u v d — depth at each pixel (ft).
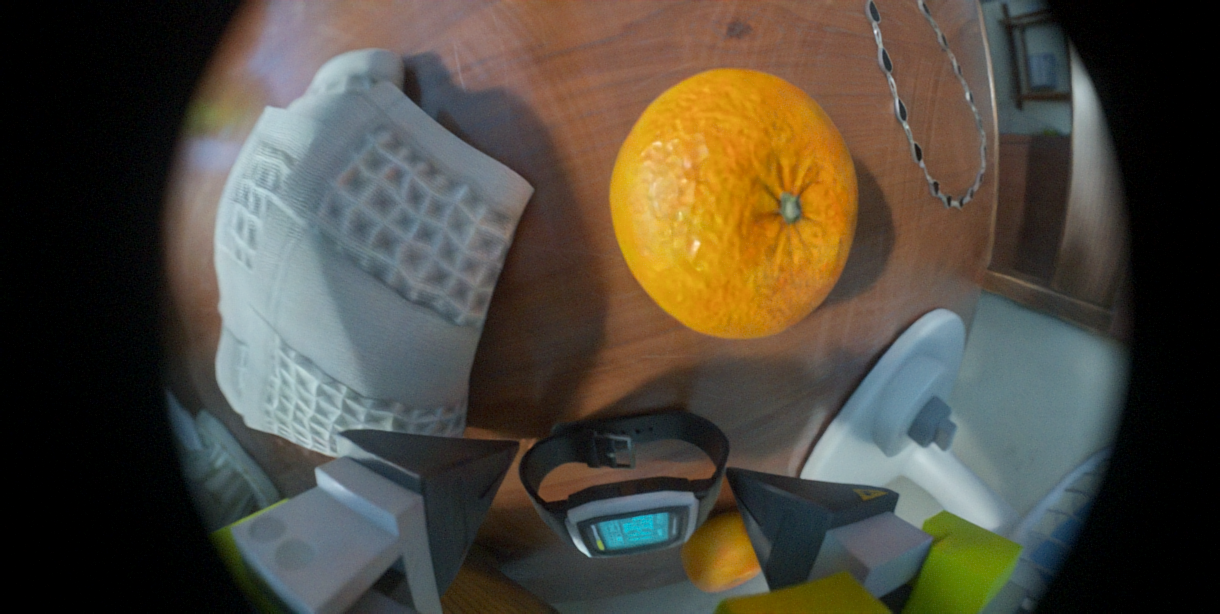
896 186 0.323
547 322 0.304
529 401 0.335
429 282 0.187
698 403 0.382
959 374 0.992
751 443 0.443
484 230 0.212
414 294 0.180
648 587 0.682
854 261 0.352
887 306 0.403
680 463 0.426
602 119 0.242
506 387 0.323
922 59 0.249
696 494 0.229
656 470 0.422
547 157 0.246
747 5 0.212
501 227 0.222
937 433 0.324
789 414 0.437
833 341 0.397
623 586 0.646
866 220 0.333
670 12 0.209
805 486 0.202
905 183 0.324
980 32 0.221
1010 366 0.793
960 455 0.668
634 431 0.373
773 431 0.444
